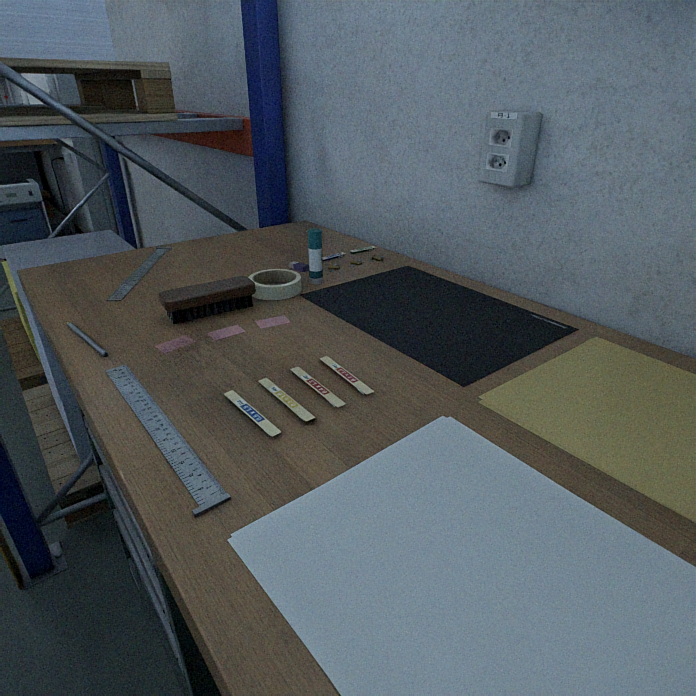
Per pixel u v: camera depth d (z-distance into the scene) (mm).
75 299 846
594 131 722
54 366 1425
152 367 643
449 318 782
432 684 302
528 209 843
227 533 405
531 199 833
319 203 1336
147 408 559
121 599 1315
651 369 643
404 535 403
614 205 729
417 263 1029
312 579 366
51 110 1364
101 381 612
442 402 575
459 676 307
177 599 382
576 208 776
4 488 1219
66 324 757
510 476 465
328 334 732
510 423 540
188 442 508
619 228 733
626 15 649
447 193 974
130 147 2552
